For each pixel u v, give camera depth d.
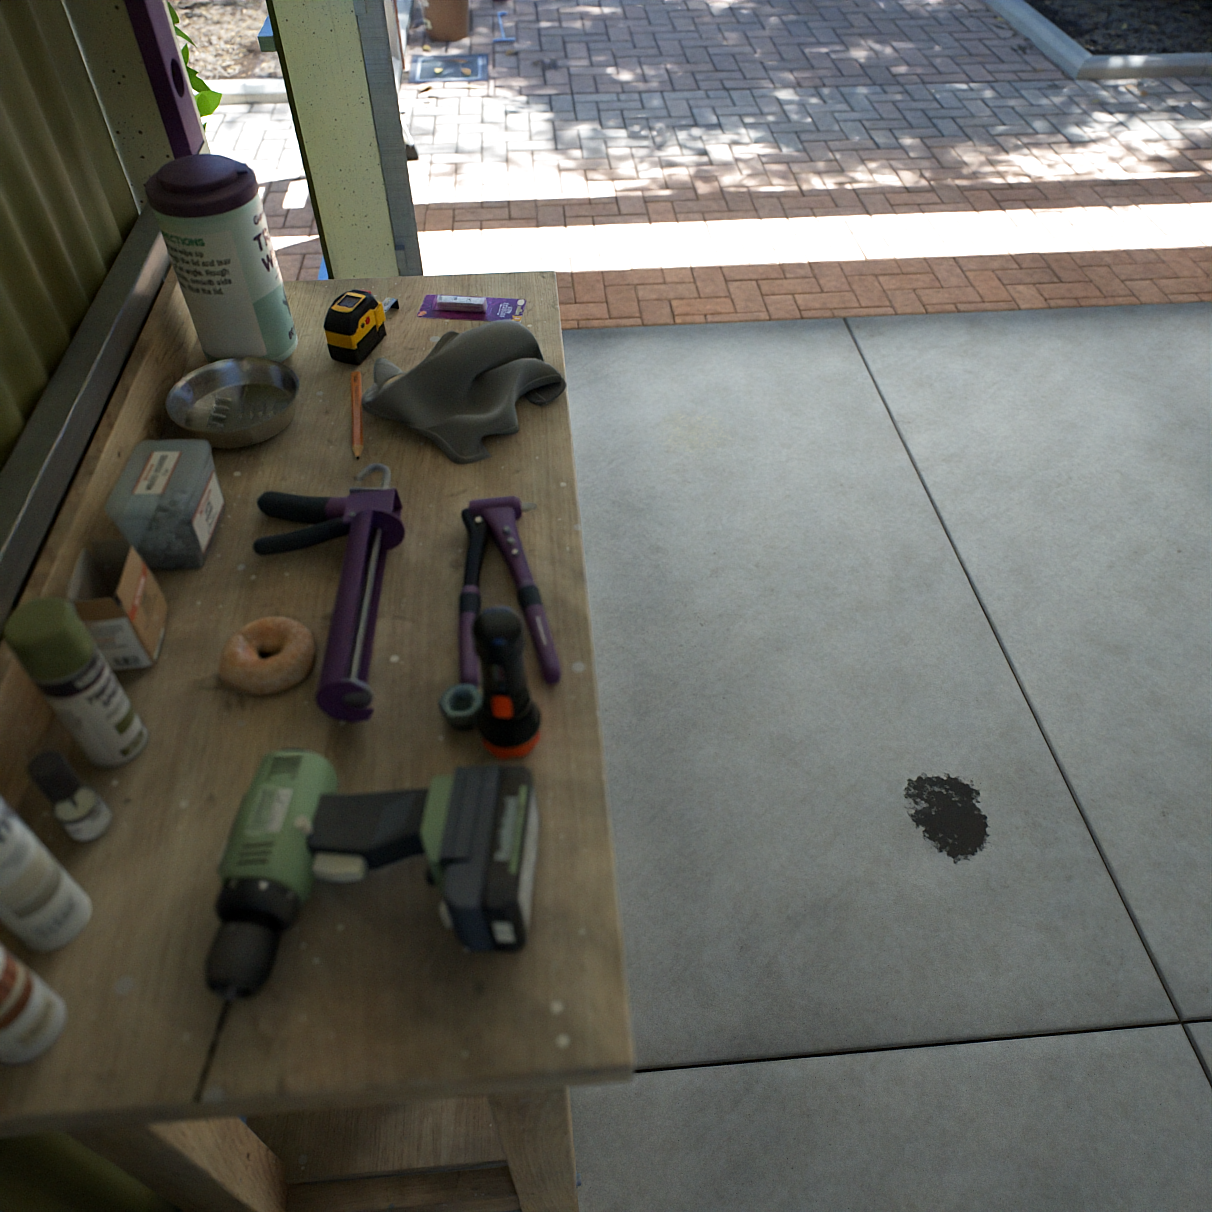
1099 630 2.088
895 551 2.257
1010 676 2.001
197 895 0.730
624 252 3.249
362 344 1.207
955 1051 1.493
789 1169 1.382
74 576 0.832
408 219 2.498
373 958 0.697
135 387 1.055
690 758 1.862
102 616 0.826
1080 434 2.564
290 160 3.760
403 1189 1.190
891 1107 1.438
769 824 1.764
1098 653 2.044
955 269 3.175
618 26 4.886
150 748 0.821
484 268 3.175
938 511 2.358
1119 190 3.584
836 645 2.058
